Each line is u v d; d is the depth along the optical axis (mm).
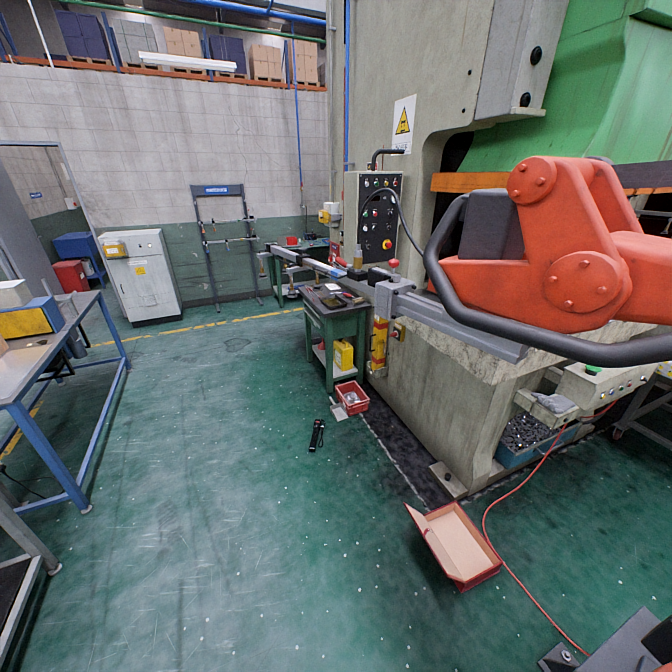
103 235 3373
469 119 1279
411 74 1534
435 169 1660
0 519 1232
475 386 1554
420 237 1821
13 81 2824
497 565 1402
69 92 2995
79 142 3179
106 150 3290
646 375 1527
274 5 3234
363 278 779
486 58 1163
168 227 3840
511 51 1075
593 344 325
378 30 1699
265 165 3975
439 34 1333
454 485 1802
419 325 1699
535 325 399
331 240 2934
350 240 1788
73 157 3210
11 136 2969
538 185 341
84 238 4759
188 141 3542
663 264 304
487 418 1539
